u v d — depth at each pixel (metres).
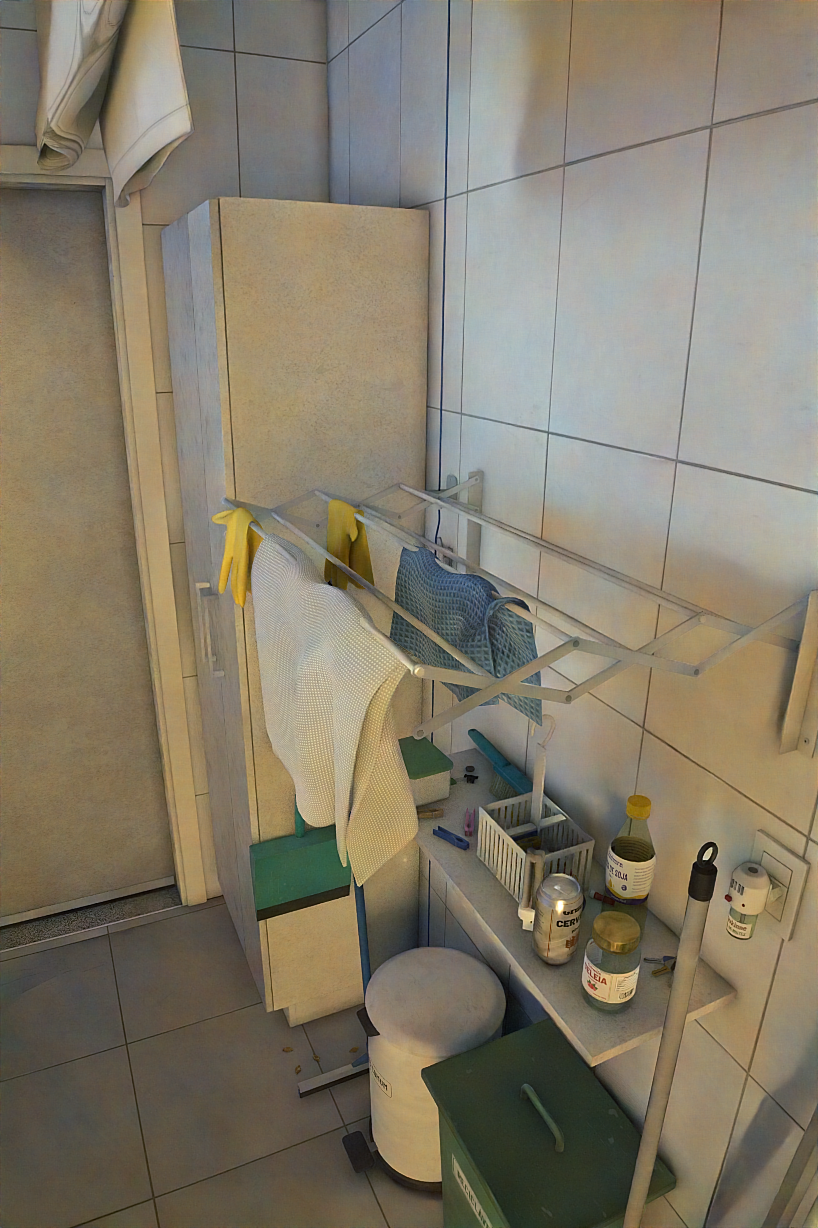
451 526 1.666
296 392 1.560
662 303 1.026
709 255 0.942
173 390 1.992
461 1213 1.402
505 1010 1.750
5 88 1.664
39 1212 1.607
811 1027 0.956
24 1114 1.825
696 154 0.934
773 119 0.830
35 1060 1.972
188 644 2.269
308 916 1.999
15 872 2.372
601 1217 1.161
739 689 1.000
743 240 0.893
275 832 1.874
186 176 1.878
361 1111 1.865
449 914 1.967
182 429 1.942
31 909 2.433
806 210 0.813
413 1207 1.646
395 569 1.783
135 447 2.035
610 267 1.106
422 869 2.091
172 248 1.758
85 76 0.699
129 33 0.698
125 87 0.748
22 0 1.141
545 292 1.254
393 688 0.765
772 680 0.950
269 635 1.016
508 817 1.360
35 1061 1.969
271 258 1.457
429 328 1.630
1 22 1.619
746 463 0.940
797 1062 0.983
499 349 1.401
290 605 0.944
